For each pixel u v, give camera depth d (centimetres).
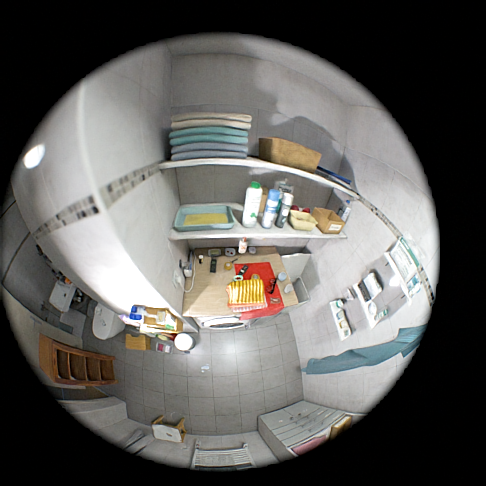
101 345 99.0
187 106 36.6
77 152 7.4
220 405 69.4
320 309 94.1
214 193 81.9
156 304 54.9
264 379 92.4
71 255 25.9
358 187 45.6
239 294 82.1
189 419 49.9
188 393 80.1
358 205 50.3
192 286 90.4
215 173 71.3
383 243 32.1
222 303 82.2
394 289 19.8
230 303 81.3
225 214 73.6
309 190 77.7
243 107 38.3
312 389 55.3
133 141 21.4
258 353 118.8
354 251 59.8
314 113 30.8
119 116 11.3
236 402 72.0
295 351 112.9
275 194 50.4
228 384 91.4
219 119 31.3
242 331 141.2
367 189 37.7
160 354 113.7
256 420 46.9
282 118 40.6
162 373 95.5
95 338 103.0
